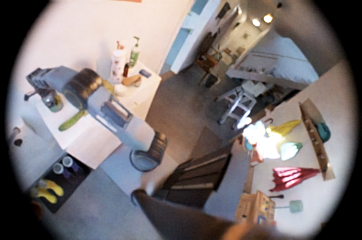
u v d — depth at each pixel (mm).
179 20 1058
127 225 865
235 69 4064
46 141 585
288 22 1557
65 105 476
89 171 967
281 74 3598
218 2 1299
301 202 578
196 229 68
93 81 250
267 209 722
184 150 1659
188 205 242
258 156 1235
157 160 385
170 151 1554
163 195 411
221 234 54
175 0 757
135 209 994
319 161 687
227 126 2412
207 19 1555
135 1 507
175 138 1695
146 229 918
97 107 259
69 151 439
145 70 870
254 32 4900
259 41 3478
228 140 2202
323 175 582
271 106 2296
